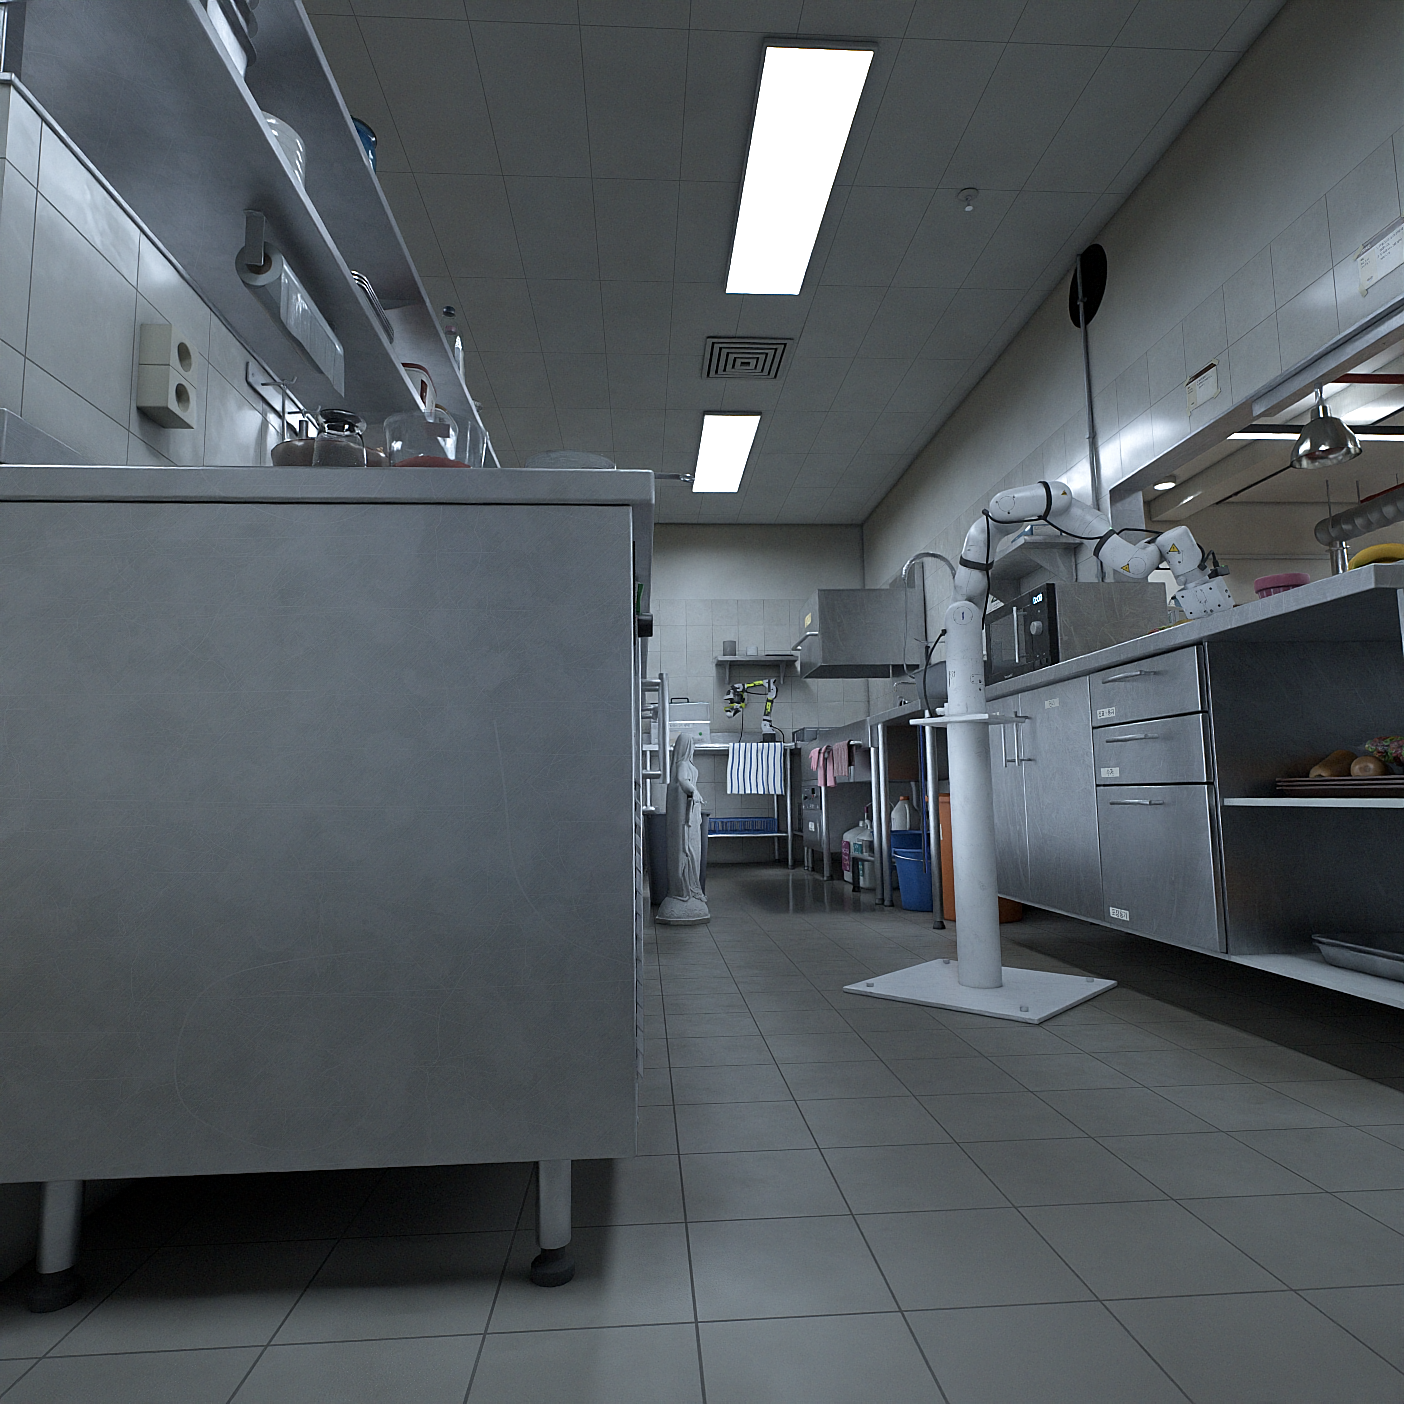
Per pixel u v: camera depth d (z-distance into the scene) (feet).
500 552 3.106
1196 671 6.136
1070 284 11.685
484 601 3.084
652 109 8.877
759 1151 4.094
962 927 7.360
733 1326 2.749
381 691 3.027
